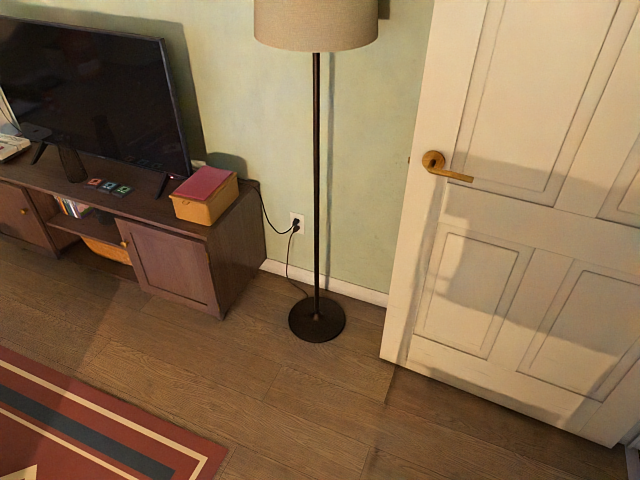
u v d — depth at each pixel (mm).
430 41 1033
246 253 1984
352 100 1524
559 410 1573
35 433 1612
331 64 1475
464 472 1519
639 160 994
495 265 1328
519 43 957
